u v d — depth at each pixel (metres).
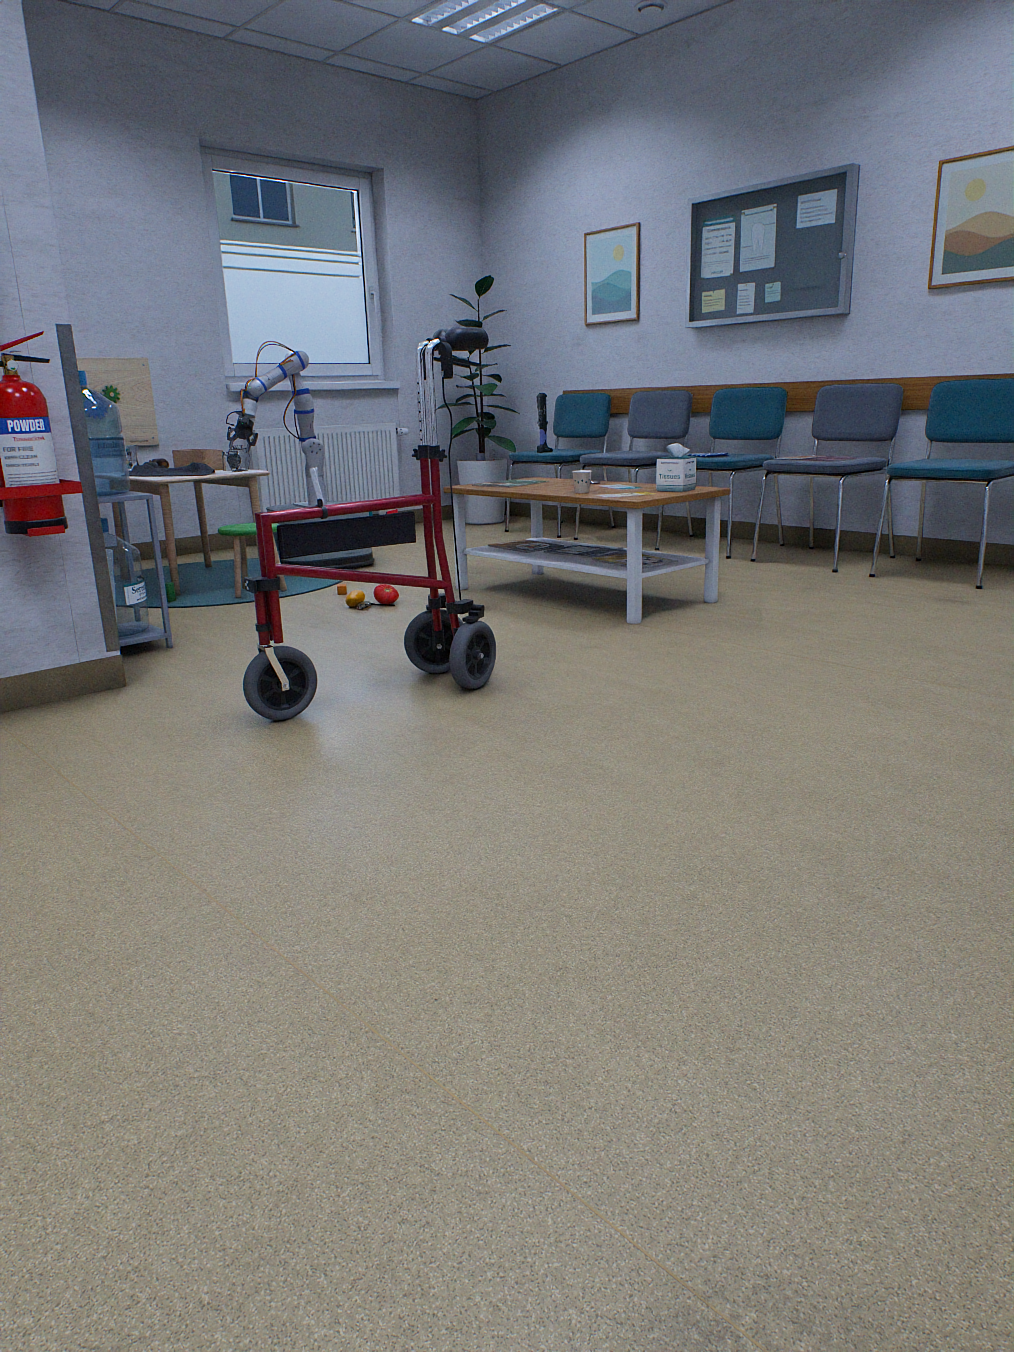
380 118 5.692
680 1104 1.102
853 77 4.346
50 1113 1.119
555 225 5.856
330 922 1.512
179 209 5.003
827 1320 0.841
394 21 4.828
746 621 3.409
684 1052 1.189
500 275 6.302
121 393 4.963
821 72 4.449
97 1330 0.853
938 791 1.930
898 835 1.746
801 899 1.537
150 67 4.777
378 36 5.019
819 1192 0.975
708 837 1.762
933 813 1.832
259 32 4.907
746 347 5.049
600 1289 0.877
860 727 2.308
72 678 2.734
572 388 6.036
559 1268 0.899
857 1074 1.141
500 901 1.560
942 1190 0.973
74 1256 0.928
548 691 2.667
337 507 2.431
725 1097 1.111
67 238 4.669
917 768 2.050
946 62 4.047
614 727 2.361
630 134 5.309
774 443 5.045
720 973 1.348
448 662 2.864
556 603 3.805
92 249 4.755
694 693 2.609
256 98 5.167
